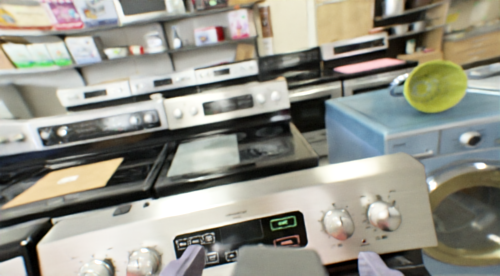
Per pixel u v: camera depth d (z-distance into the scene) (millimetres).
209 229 562
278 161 1261
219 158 1400
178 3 3327
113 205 1247
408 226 587
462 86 1272
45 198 1313
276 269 93
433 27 3772
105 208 1256
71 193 1316
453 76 1305
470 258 1382
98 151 1764
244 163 1302
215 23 3837
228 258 569
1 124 1699
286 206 568
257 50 3992
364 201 576
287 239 572
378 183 574
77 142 1707
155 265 546
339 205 574
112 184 1330
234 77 3339
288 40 4014
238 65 3316
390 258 650
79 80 3905
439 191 1246
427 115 1315
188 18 3783
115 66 3889
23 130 1708
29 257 560
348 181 570
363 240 583
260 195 565
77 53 3413
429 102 1378
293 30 3976
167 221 557
